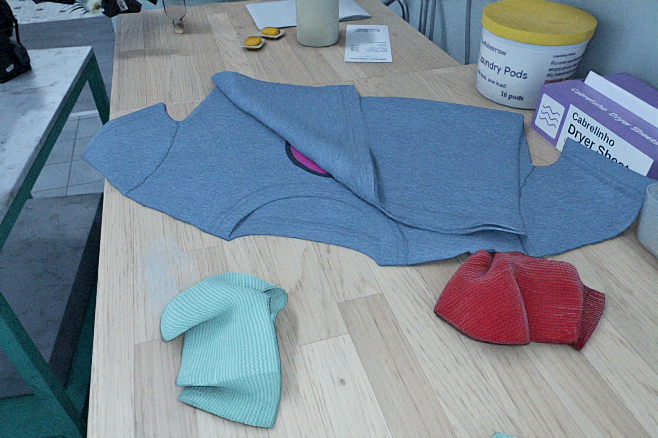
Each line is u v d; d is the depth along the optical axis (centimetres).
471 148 59.9
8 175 87.8
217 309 37.6
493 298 38.2
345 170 53.4
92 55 134.8
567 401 35.3
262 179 55.7
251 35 91.8
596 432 33.5
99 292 43.3
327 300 42.6
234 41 89.5
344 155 55.2
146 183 55.2
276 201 52.9
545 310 39.8
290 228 49.5
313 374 37.0
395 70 79.5
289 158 59.0
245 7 104.7
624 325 40.4
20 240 134.9
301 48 86.8
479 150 59.6
